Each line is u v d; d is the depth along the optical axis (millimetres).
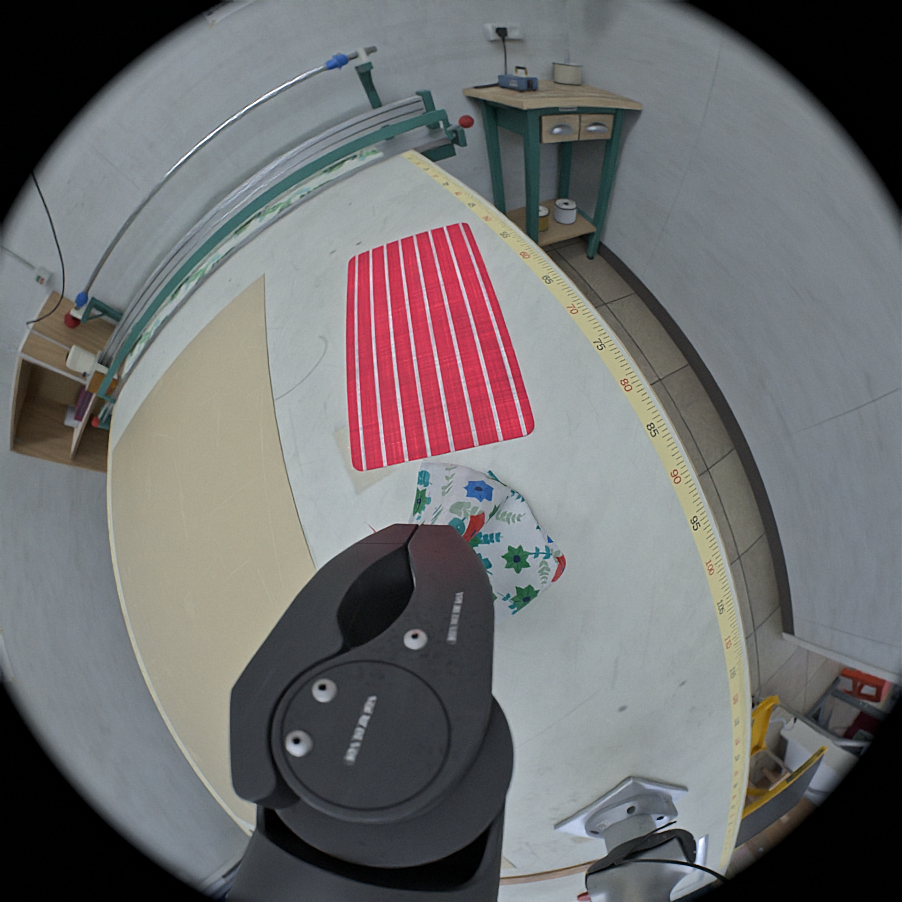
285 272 381
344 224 379
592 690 194
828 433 390
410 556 106
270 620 264
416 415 275
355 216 379
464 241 313
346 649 63
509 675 213
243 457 313
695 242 622
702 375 952
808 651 515
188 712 261
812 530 502
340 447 288
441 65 371
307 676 51
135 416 437
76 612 386
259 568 279
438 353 284
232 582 284
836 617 310
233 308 394
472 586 83
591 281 1173
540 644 215
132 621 333
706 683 164
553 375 260
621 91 346
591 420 245
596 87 392
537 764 181
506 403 261
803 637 480
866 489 245
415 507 256
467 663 57
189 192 434
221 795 203
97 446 798
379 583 100
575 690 198
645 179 616
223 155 398
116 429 477
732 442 905
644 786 133
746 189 297
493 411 262
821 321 300
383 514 265
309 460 293
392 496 267
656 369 1038
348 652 59
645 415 235
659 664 185
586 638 208
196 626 286
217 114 247
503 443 257
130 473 401
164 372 426
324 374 311
